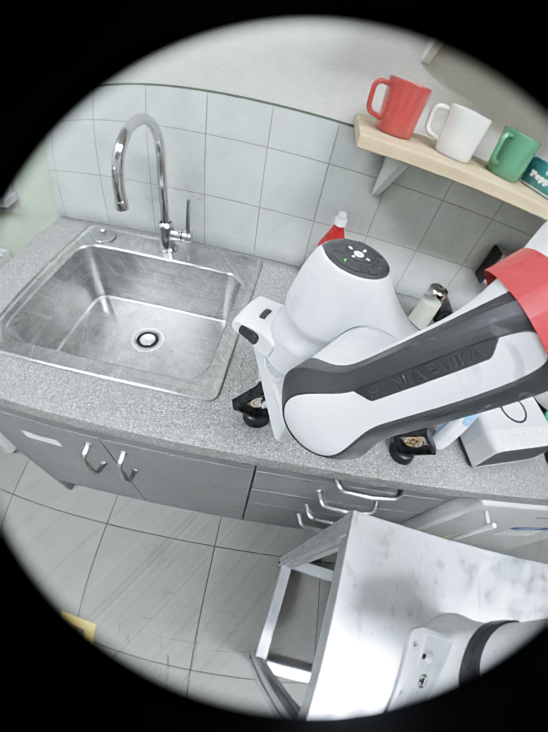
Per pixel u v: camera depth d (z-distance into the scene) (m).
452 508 0.754
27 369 0.523
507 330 0.152
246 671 0.945
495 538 0.941
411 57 0.508
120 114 0.614
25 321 0.620
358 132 0.500
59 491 1.150
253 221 0.819
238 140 0.663
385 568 0.485
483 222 0.756
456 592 0.481
